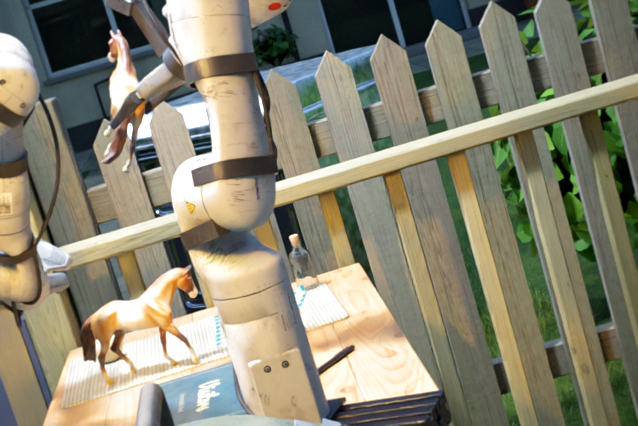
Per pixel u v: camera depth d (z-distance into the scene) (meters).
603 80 3.447
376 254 2.719
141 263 2.673
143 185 2.646
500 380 2.817
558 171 3.445
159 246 2.670
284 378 1.444
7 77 1.564
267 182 1.419
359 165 2.350
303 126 2.657
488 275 2.431
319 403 1.471
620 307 2.791
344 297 2.162
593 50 2.715
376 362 1.772
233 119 1.396
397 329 1.895
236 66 1.398
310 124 2.684
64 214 2.623
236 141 1.395
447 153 2.361
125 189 2.644
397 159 2.352
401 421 1.412
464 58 2.669
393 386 1.655
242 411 1.686
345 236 2.391
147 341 2.239
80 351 2.322
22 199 1.704
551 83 2.715
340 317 2.035
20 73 1.569
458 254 2.736
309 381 1.450
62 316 2.342
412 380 1.657
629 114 2.723
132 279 2.365
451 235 2.728
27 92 1.583
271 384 1.442
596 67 2.722
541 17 2.669
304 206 2.685
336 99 2.656
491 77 2.703
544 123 2.368
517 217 3.685
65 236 2.630
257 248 1.468
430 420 1.410
